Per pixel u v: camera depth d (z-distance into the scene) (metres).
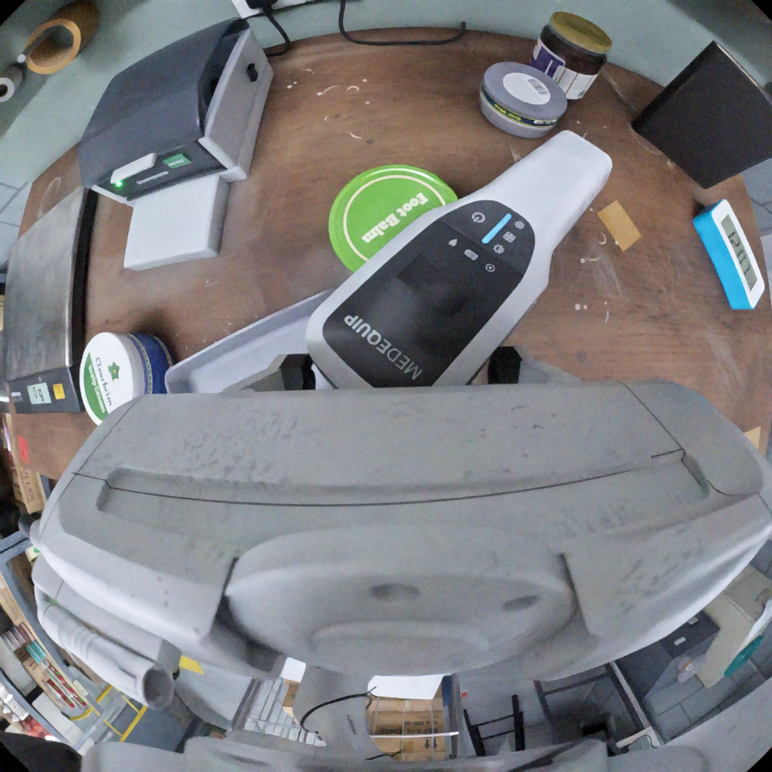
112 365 0.244
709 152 0.190
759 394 0.275
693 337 0.280
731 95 0.086
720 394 0.282
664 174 0.261
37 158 0.255
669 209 0.267
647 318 0.284
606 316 0.287
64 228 0.270
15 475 0.681
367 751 0.239
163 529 0.051
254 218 0.299
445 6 0.213
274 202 0.296
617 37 0.180
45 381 0.302
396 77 0.274
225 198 0.292
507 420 0.077
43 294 0.281
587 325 0.290
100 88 0.206
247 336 0.284
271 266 0.302
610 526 0.050
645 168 0.264
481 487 0.063
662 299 0.280
